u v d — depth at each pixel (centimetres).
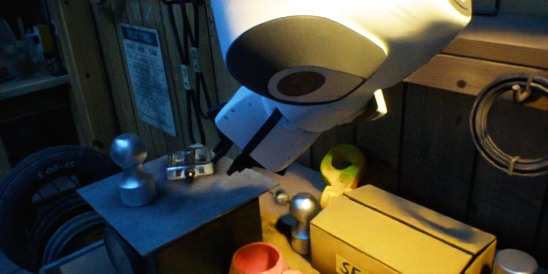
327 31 25.9
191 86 139.2
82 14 198.9
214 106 50.9
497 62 53.2
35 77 226.2
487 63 54.0
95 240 178.8
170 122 177.8
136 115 204.1
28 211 194.5
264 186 77.3
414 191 97.7
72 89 217.7
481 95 52.9
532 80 48.4
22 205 179.4
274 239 90.7
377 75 32.7
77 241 176.4
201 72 140.7
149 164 88.0
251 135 47.2
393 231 72.1
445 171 90.1
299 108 38.3
